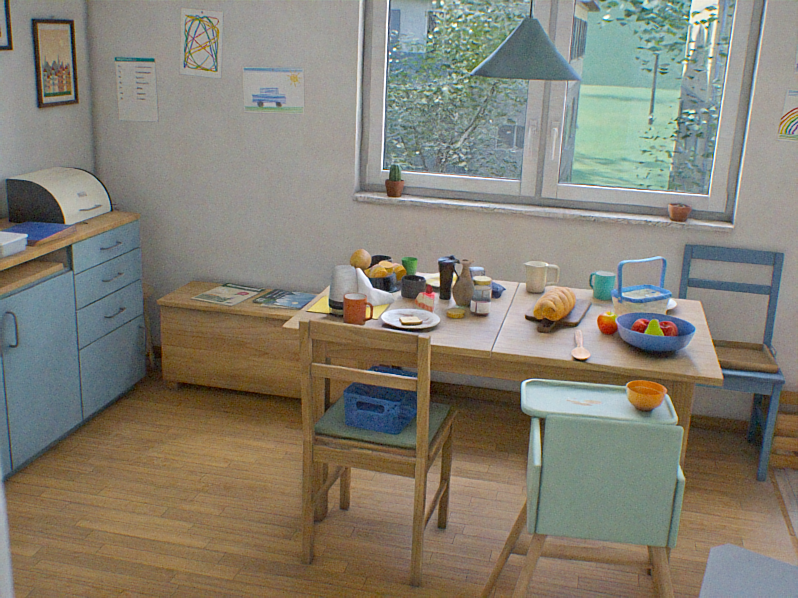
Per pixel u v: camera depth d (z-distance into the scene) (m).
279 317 4.067
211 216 4.449
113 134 4.453
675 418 2.423
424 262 4.258
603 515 2.194
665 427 2.114
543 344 2.923
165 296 4.251
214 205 4.430
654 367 2.761
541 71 2.842
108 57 4.350
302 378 2.769
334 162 4.228
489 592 2.749
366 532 3.180
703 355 2.885
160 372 4.533
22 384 3.355
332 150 4.215
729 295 3.972
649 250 4.000
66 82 4.198
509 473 3.650
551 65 2.868
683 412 2.822
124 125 4.426
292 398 4.288
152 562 2.951
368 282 3.279
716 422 4.127
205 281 4.554
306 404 2.802
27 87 3.936
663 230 3.963
